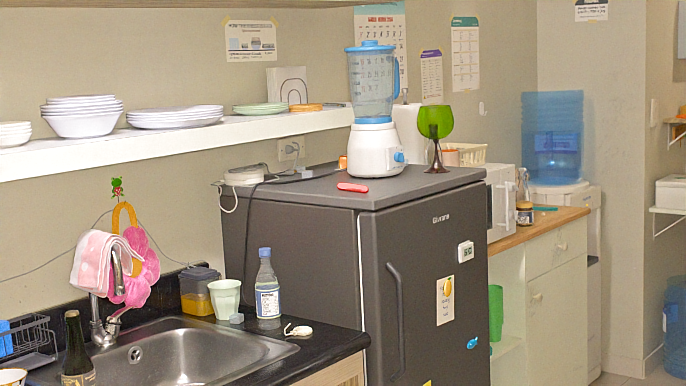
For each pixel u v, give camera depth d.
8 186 1.965
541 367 3.214
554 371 3.305
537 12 3.899
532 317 3.128
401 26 3.096
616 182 3.789
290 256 2.242
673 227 4.046
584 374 3.531
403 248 2.142
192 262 2.388
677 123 3.988
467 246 2.360
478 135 3.576
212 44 2.410
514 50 3.764
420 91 3.224
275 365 1.897
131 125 2.216
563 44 3.844
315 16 2.737
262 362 1.902
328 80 2.808
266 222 2.279
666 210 3.728
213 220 2.458
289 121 2.342
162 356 2.149
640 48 3.627
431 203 2.227
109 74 2.154
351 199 2.075
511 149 3.805
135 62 2.212
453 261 2.331
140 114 2.061
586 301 3.497
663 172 3.888
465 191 2.355
